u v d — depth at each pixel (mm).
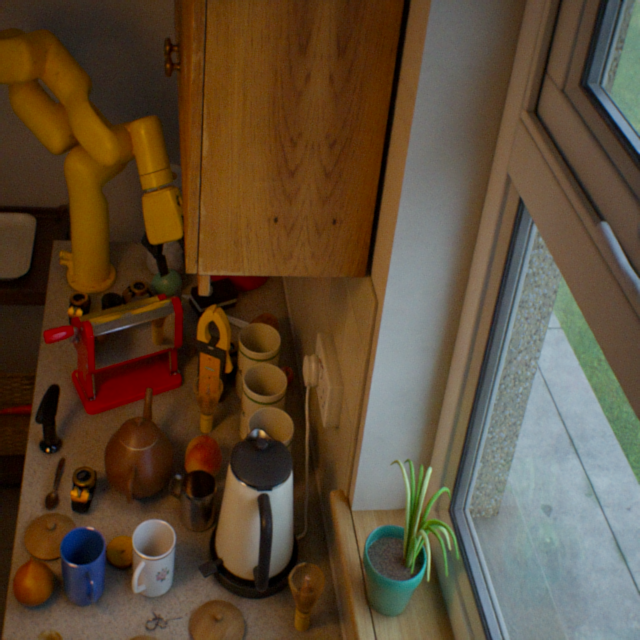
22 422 3133
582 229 1093
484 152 1372
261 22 1314
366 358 1573
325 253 1526
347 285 1718
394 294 1477
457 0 1248
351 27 1339
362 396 1614
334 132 1418
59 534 1779
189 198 1437
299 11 1315
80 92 2124
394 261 1445
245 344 2155
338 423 1784
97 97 2865
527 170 1251
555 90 1215
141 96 2885
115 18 2752
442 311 1509
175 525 1860
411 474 1522
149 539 1758
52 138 2217
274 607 1751
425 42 1270
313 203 1475
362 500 1701
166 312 2043
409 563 1523
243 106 1373
